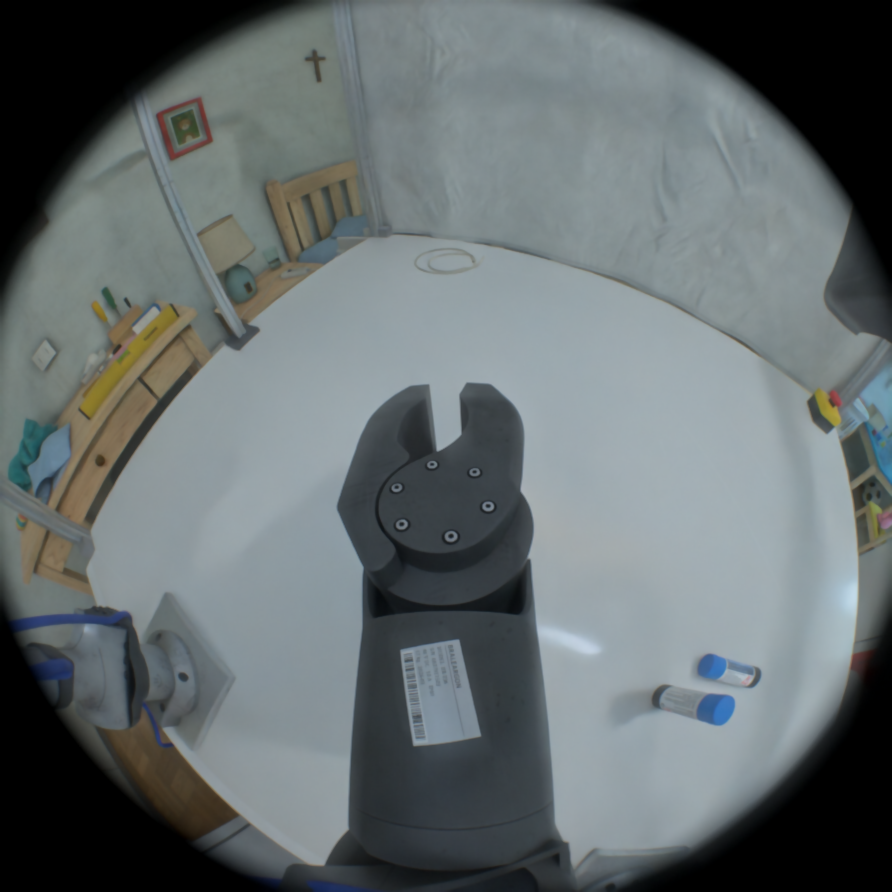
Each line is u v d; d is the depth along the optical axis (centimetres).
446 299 48.6
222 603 24.6
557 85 23.7
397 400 15.9
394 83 31.4
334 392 38.7
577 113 27.2
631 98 19.9
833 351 25.5
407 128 41.7
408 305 48.2
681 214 33.1
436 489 10.4
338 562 27.3
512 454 11.5
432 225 62.8
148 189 43.5
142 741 43.2
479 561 9.6
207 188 65.7
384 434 13.0
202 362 70.7
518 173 44.1
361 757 5.2
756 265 29.8
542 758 5.2
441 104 34.2
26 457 28.5
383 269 56.9
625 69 15.1
